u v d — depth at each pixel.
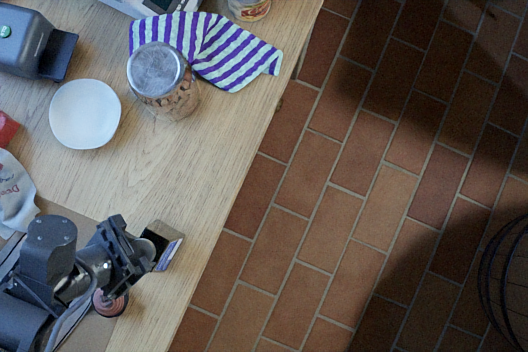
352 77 1.834
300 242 1.787
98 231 0.674
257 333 1.757
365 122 1.821
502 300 1.483
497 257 1.594
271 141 1.813
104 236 0.674
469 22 1.854
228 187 0.937
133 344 0.913
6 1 0.966
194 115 0.948
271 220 1.790
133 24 0.897
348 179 1.803
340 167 1.806
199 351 1.751
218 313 1.762
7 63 0.849
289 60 0.958
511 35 1.852
